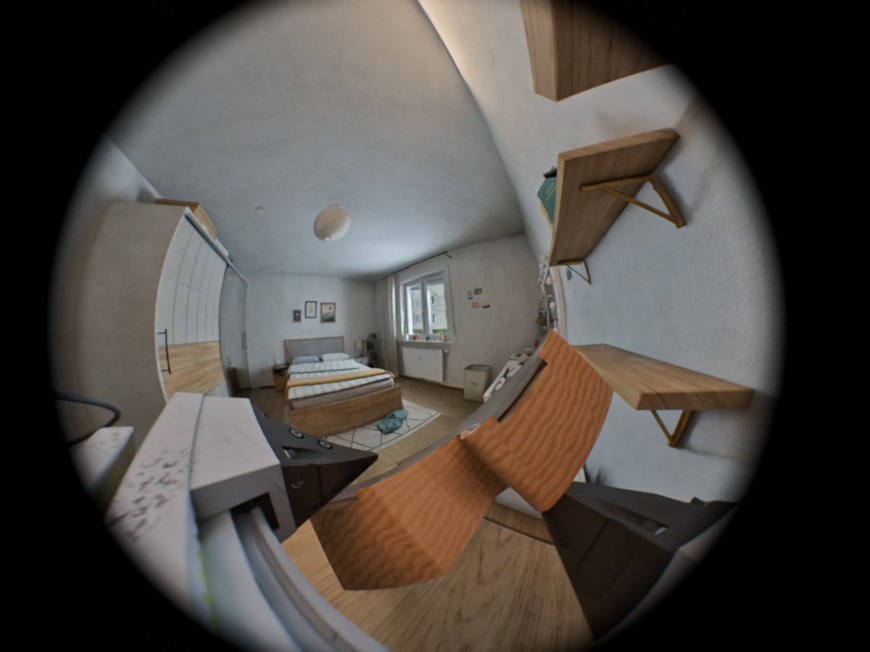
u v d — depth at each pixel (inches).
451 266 97.47
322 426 42.20
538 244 34.13
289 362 90.29
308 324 107.35
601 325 6.51
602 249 4.09
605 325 5.75
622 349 3.09
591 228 3.54
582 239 5.17
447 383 103.35
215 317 19.76
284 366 76.51
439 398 87.51
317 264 90.60
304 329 104.20
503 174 23.97
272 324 79.87
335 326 127.79
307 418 38.31
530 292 62.46
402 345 134.95
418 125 10.95
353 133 10.69
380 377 69.94
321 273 109.53
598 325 7.14
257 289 66.34
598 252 4.80
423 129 12.19
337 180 26.39
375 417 62.32
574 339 15.32
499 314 77.20
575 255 7.92
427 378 110.50
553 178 4.22
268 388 69.14
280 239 44.43
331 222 35.42
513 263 67.37
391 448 41.81
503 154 14.13
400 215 56.45
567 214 3.84
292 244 54.06
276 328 82.90
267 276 72.76
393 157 21.94
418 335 126.97
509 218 49.64
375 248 87.83
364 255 95.36
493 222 56.81
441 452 2.50
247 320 60.06
